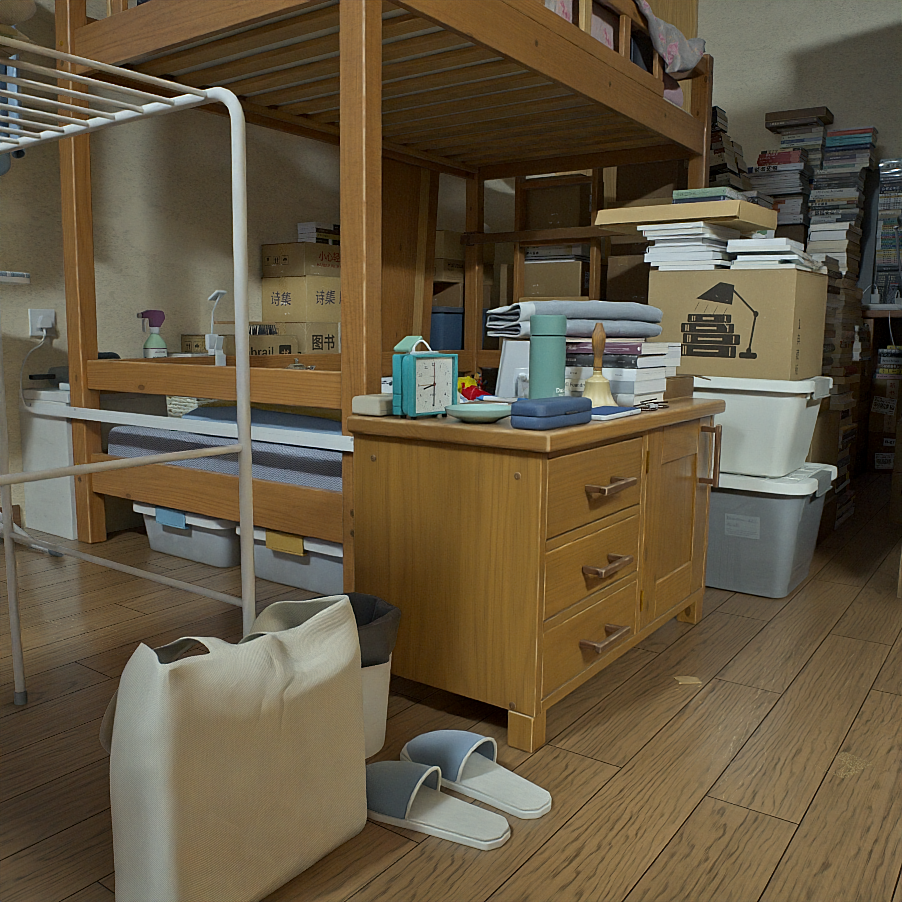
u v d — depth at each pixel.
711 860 1.031
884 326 4.148
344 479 1.879
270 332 3.238
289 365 2.959
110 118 1.100
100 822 1.098
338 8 2.022
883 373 3.940
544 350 1.531
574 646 1.378
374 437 1.412
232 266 3.324
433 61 2.405
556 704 1.472
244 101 2.834
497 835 1.058
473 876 1.000
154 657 0.855
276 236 3.496
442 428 1.310
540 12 2.282
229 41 2.252
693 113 3.370
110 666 1.613
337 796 1.031
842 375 2.800
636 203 3.711
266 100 2.830
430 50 2.309
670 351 1.815
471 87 2.678
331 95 2.828
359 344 1.812
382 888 0.976
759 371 2.041
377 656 1.239
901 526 2.853
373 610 1.361
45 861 1.012
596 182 3.714
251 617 1.057
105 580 2.165
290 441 1.939
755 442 2.058
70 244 2.411
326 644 1.020
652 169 3.654
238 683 0.881
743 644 1.760
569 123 3.128
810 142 4.336
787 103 4.523
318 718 0.968
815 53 4.412
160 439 2.377
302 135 3.098
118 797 0.879
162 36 2.108
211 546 2.285
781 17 4.489
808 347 2.120
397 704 1.467
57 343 2.764
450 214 4.460
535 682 1.279
